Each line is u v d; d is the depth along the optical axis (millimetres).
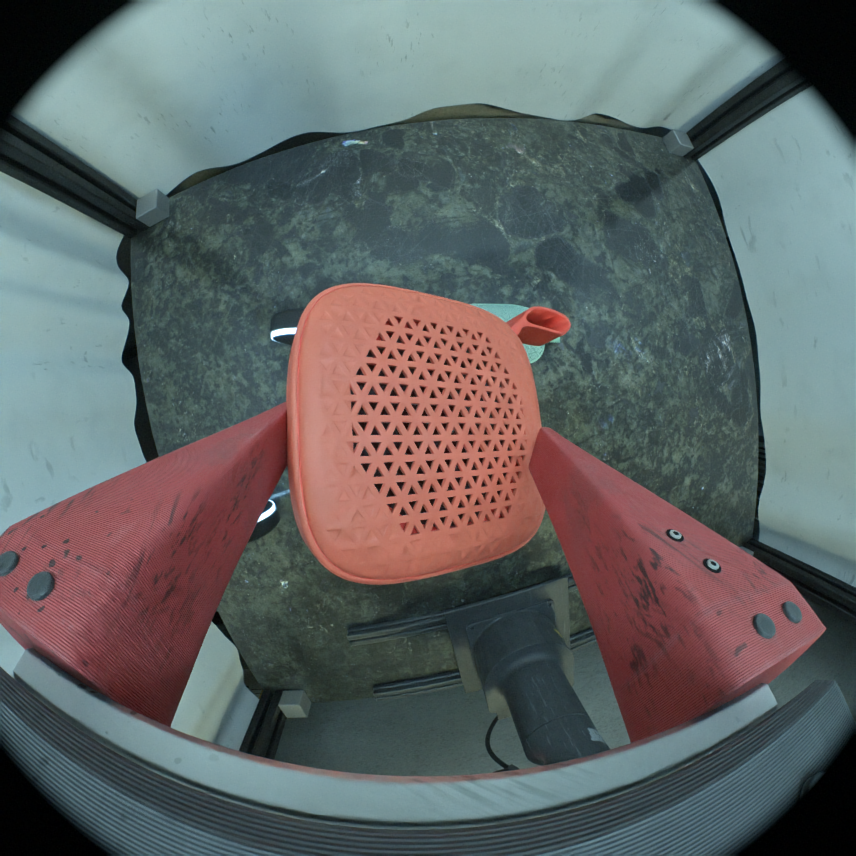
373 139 352
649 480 439
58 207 199
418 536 83
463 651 424
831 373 275
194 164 319
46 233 196
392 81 270
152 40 97
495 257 386
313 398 77
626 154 372
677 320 411
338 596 428
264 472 74
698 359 421
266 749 327
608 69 238
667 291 405
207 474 51
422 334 94
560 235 386
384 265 379
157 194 307
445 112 430
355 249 374
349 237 371
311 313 82
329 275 376
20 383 179
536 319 143
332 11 145
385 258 378
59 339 241
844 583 235
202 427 388
